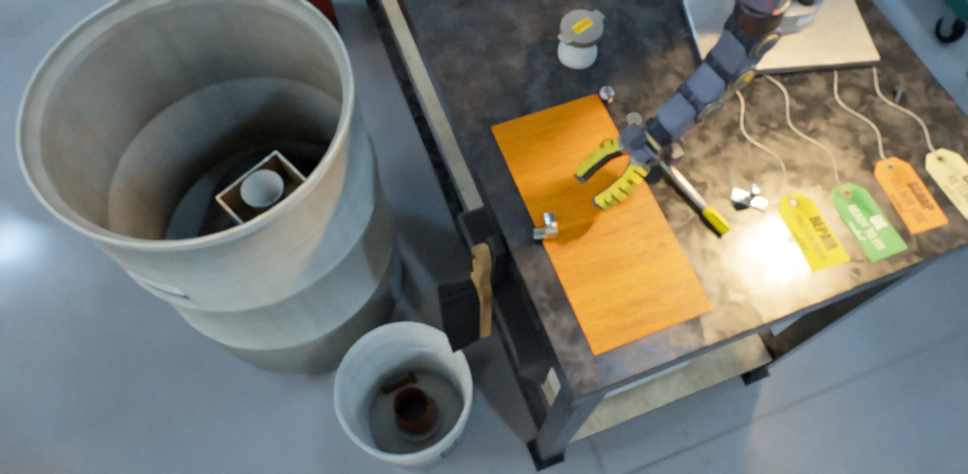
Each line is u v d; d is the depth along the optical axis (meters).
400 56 2.132
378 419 1.825
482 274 1.043
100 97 1.371
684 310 0.920
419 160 2.180
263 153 1.860
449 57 1.102
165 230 1.701
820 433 1.832
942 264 2.053
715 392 1.876
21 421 1.812
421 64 2.096
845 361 1.919
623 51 1.114
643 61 1.105
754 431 1.832
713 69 0.847
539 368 1.140
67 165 1.290
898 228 0.982
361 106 2.267
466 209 2.107
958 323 1.973
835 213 0.991
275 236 1.174
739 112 1.065
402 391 1.694
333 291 1.481
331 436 1.809
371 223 1.487
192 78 1.529
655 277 0.940
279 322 1.469
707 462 1.795
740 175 1.016
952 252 1.026
